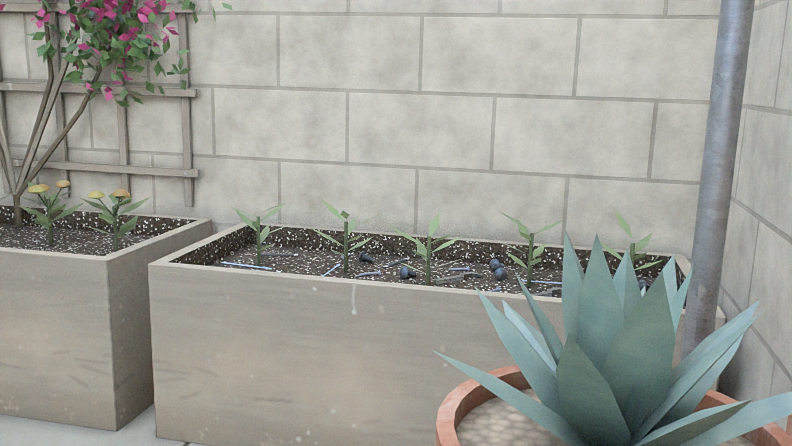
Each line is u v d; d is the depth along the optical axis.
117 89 2.049
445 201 1.924
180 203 2.103
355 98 1.923
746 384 1.337
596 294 0.782
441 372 1.464
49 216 1.933
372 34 1.879
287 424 1.569
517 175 1.867
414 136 1.908
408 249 1.922
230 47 1.974
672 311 0.790
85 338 1.643
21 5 2.065
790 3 1.238
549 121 1.822
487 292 1.430
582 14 1.755
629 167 1.801
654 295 0.701
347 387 1.518
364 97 1.917
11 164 2.108
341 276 1.729
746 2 0.958
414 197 1.941
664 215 1.805
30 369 1.696
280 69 1.954
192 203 2.081
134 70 1.958
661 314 0.714
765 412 0.758
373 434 1.526
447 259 1.903
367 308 1.472
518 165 1.862
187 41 1.989
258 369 1.558
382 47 1.880
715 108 0.997
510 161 1.864
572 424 0.803
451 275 1.763
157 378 1.621
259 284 1.517
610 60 1.761
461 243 1.886
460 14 1.819
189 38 1.995
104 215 1.779
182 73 1.958
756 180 1.369
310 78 1.940
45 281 1.637
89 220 2.126
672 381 0.846
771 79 1.318
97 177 2.148
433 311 1.441
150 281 1.575
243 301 1.533
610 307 0.770
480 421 0.914
